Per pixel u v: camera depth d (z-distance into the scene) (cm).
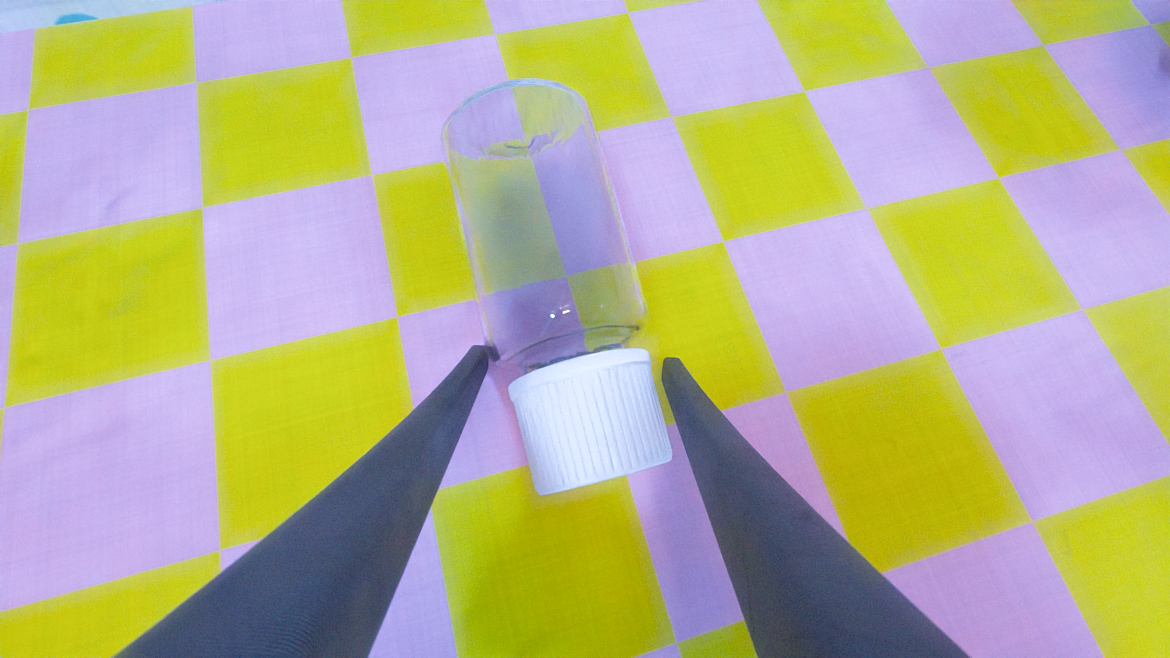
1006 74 17.7
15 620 11.0
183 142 15.2
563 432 10.1
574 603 11.6
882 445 13.2
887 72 17.5
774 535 5.9
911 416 13.5
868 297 14.6
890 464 13.0
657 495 12.5
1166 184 16.5
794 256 14.9
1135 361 14.3
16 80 15.6
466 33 17.1
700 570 12.0
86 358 12.9
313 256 14.2
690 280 14.5
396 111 15.9
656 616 11.6
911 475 13.0
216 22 16.8
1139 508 13.0
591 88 16.6
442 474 8.3
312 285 13.9
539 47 17.1
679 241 14.9
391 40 16.9
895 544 12.4
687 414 9.7
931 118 16.9
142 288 13.6
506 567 11.8
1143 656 11.8
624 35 17.5
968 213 15.7
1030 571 12.3
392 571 6.0
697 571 12.0
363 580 5.1
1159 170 16.7
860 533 12.4
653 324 14.0
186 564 11.5
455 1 17.6
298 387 12.9
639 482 12.6
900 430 13.3
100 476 12.0
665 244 14.8
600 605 11.6
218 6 17.0
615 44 17.3
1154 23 19.0
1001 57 18.0
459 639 11.3
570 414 10.1
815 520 6.2
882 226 15.4
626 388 10.4
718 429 8.5
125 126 15.3
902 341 14.2
